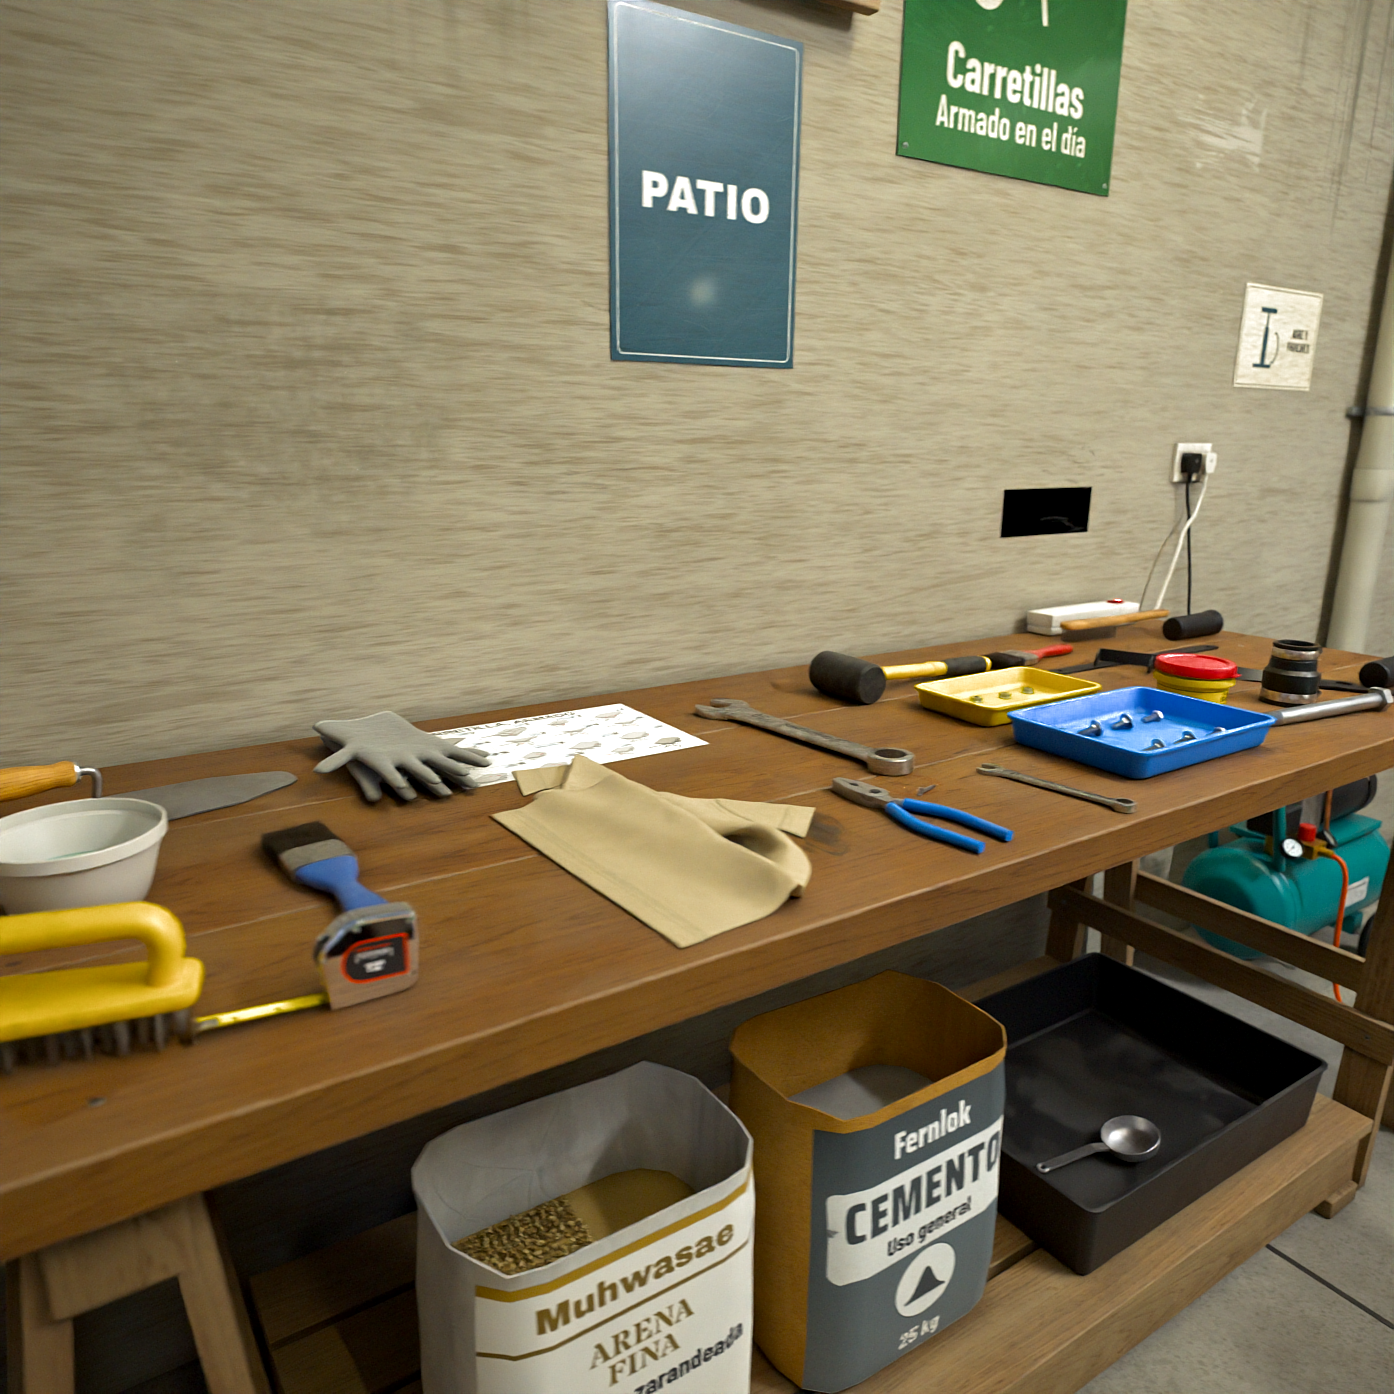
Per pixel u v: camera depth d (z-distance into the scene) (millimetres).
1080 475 1908
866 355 1569
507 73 1189
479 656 1324
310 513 1173
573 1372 879
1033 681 1463
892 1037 1330
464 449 1255
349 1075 583
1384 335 2325
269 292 1102
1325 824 2163
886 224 1537
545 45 1206
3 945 569
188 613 1125
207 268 1065
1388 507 2403
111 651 1091
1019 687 1464
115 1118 544
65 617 1062
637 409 1374
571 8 1214
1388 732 1278
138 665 1109
